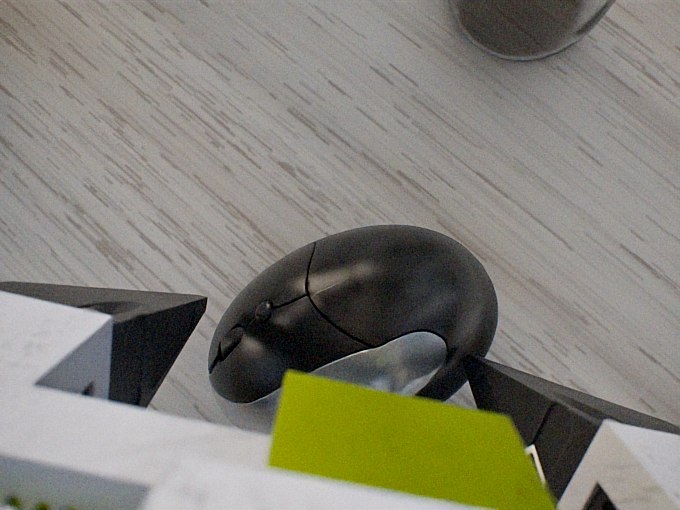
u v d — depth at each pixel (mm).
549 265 165
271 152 173
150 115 176
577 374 161
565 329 163
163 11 181
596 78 172
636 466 65
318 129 173
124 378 82
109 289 105
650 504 61
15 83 180
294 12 179
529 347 162
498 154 170
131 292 108
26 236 173
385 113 173
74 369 61
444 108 173
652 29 173
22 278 171
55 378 56
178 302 109
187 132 175
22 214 174
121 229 172
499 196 168
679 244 164
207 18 180
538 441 93
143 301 99
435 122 172
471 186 169
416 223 168
